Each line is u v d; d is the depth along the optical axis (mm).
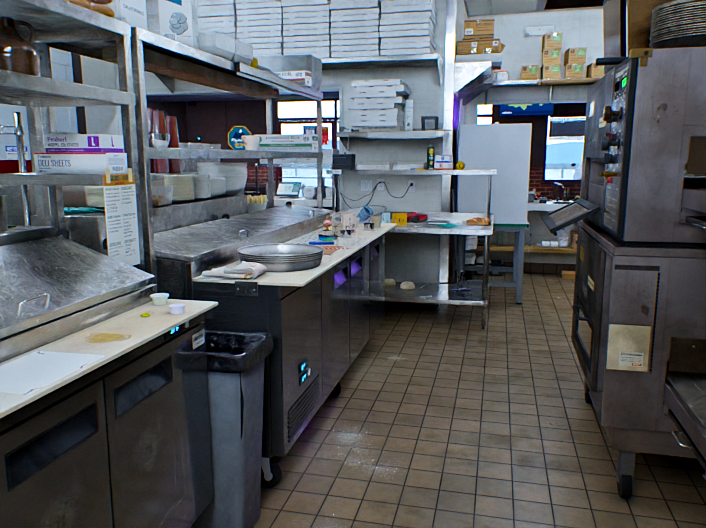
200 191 3636
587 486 2805
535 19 7425
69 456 1525
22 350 1611
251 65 3568
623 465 2673
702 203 2156
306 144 4698
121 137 2330
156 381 1925
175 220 3300
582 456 3084
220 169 4022
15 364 1527
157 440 1921
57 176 2237
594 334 2926
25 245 2080
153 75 6462
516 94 7615
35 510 1421
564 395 3868
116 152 2306
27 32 2415
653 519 2557
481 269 7126
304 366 2858
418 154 5965
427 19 5301
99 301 1919
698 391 2460
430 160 5685
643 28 2696
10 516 1348
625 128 2404
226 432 2302
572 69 7152
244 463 2342
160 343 1921
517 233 6972
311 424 3447
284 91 4571
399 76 5882
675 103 2341
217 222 3604
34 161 2501
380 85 5495
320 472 2924
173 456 2023
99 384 1627
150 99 10924
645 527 2502
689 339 2468
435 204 6008
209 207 3681
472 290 5754
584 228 3360
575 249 7489
